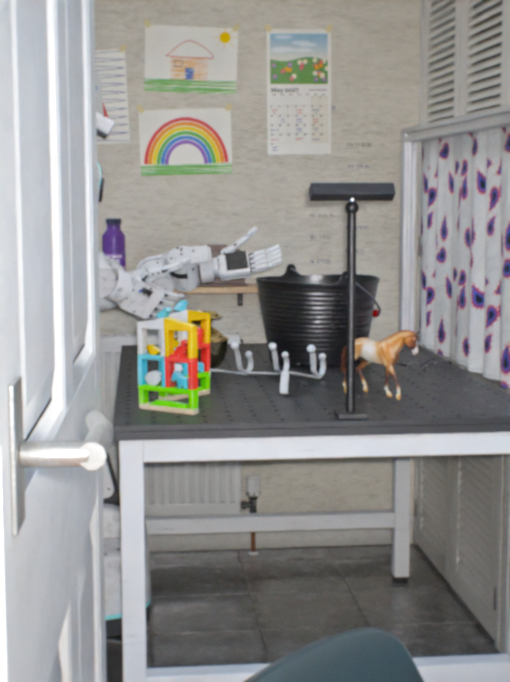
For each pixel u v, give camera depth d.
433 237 3.453
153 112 3.858
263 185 3.923
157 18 3.825
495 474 3.162
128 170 3.874
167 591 3.630
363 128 3.932
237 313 3.966
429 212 3.461
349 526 3.661
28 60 0.929
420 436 2.429
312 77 3.894
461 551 3.519
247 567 3.859
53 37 1.117
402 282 3.601
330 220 3.959
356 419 2.414
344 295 3.049
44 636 0.965
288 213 3.942
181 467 3.914
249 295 3.963
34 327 0.950
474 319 3.028
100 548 1.638
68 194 1.219
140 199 3.889
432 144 3.434
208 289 3.796
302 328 3.070
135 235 3.902
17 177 0.868
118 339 3.837
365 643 1.166
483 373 2.964
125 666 2.428
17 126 0.866
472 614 3.426
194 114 3.871
